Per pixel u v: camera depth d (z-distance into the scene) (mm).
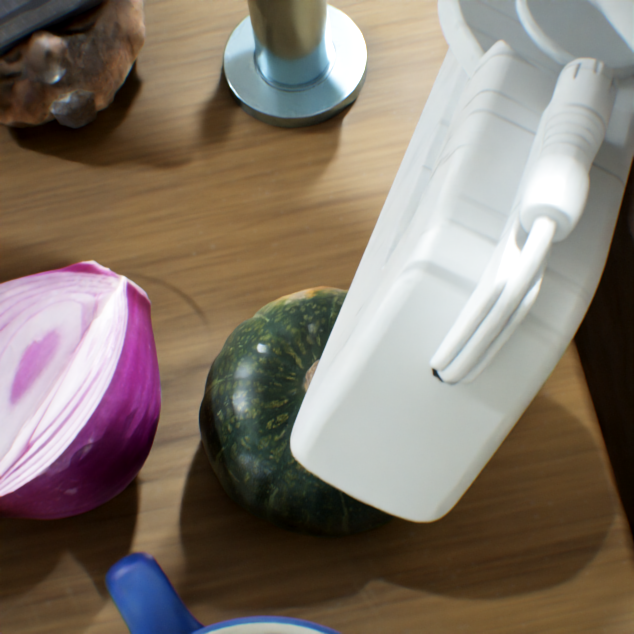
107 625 490
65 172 559
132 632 402
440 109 390
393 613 485
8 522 506
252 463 464
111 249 545
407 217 355
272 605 489
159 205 551
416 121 558
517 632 481
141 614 402
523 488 499
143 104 569
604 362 639
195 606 490
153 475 509
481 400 321
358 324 328
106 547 500
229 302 533
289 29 530
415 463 335
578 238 317
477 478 502
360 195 547
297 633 388
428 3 579
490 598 485
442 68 436
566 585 486
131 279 540
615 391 629
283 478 462
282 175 553
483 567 490
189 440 514
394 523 497
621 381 614
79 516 505
